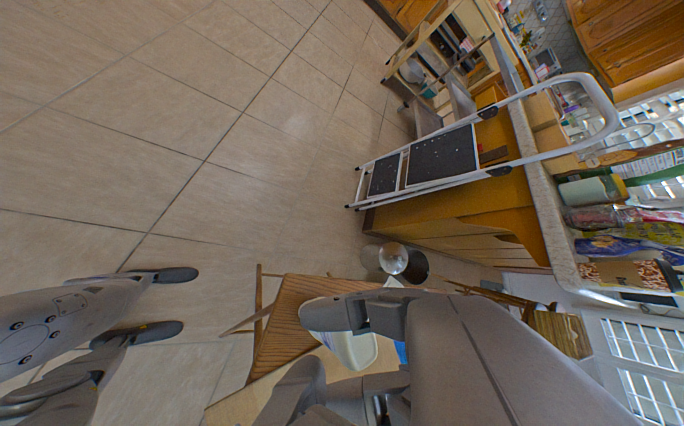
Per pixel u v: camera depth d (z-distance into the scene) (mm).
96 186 648
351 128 1486
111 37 785
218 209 831
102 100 716
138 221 682
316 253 1034
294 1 1519
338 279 358
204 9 1056
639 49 1992
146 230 687
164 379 616
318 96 1376
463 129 846
